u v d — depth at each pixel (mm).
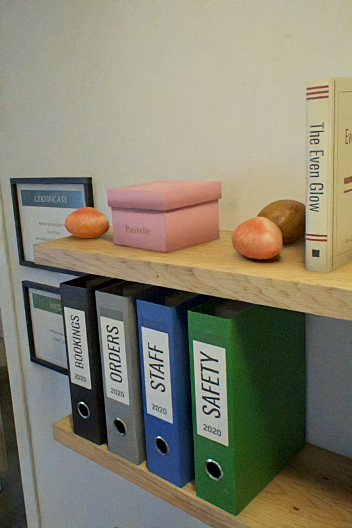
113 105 1173
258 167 951
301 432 964
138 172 1160
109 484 1470
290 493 859
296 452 957
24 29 1338
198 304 876
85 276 1069
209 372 799
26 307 1559
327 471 904
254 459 844
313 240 692
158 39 1051
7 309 1645
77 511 1616
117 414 978
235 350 770
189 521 1267
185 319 856
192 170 1055
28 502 1801
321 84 646
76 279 1053
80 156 1284
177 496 898
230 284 733
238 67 940
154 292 953
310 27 837
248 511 828
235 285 728
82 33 1196
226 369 775
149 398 907
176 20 1012
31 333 1578
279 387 883
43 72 1319
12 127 1459
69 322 1026
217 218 942
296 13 849
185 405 879
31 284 1516
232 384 774
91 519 1570
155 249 896
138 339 933
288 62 874
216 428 811
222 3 937
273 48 887
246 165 967
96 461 1047
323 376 942
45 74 1315
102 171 1240
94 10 1156
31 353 1591
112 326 938
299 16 846
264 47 898
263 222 758
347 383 912
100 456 1034
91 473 1522
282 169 919
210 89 989
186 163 1062
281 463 916
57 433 1129
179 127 1057
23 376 1685
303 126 877
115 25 1122
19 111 1421
